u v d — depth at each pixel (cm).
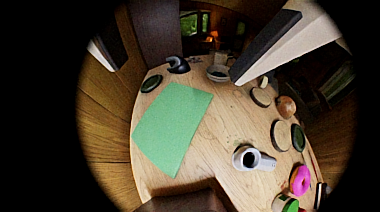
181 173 8.9
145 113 13.5
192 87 22.1
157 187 5.2
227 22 180.1
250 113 19.1
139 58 19.8
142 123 11.8
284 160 11.0
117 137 5.8
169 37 24.5
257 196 6.2
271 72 43.7
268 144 14.1
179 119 14.7
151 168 7.4
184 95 18.6
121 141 6.7
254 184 8.3
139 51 18.3
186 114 15.6
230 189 7.9
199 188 7.6
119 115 8.4
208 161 11.4
